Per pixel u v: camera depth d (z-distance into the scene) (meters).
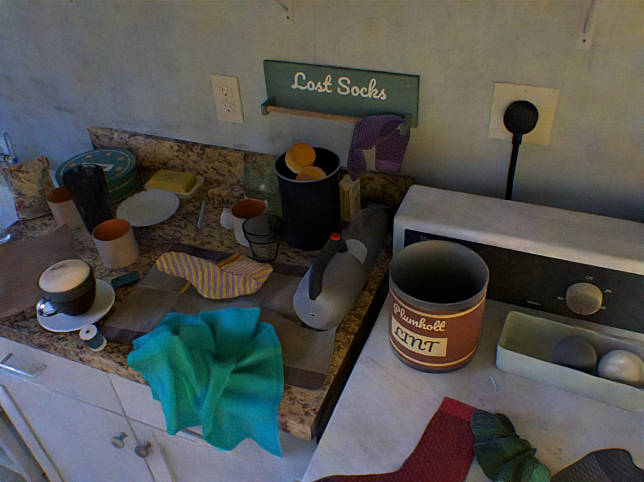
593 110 1.051
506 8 1.005
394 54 1.132
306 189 1.164
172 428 0.984
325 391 0.967
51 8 1.389
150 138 1.495
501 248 1.001
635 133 1.047
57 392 1.288
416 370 0.991
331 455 0.875
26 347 1.205
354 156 1.175
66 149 1.678
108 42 1.385
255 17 1.198
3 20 1.472
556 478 0.822
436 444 0.873
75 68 1.475
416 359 0.971
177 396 0.992
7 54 1.539
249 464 1.134
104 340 1.071
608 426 0.888
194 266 1.214
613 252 0.945
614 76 1.004
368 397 0.953
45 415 1.416
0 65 1.574
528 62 1.045
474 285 0.998
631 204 1.129
